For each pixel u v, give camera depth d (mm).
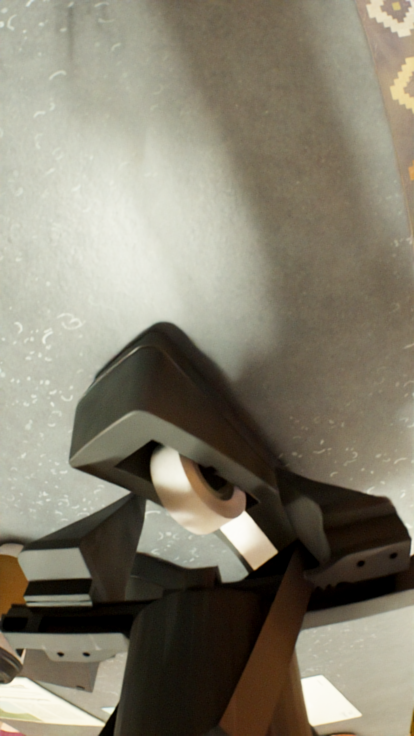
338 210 181
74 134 171
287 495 190
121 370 192
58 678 378
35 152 175
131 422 167
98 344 223
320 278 198
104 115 167
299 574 129
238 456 204
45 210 189
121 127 169
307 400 231
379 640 370
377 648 380
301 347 216
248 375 226
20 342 225
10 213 190
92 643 134
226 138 169
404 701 477
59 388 238
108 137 171
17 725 677
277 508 224
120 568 176
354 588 135
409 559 128
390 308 202
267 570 149
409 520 276
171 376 190
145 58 154
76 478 273
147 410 166
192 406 193
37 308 214
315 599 137
